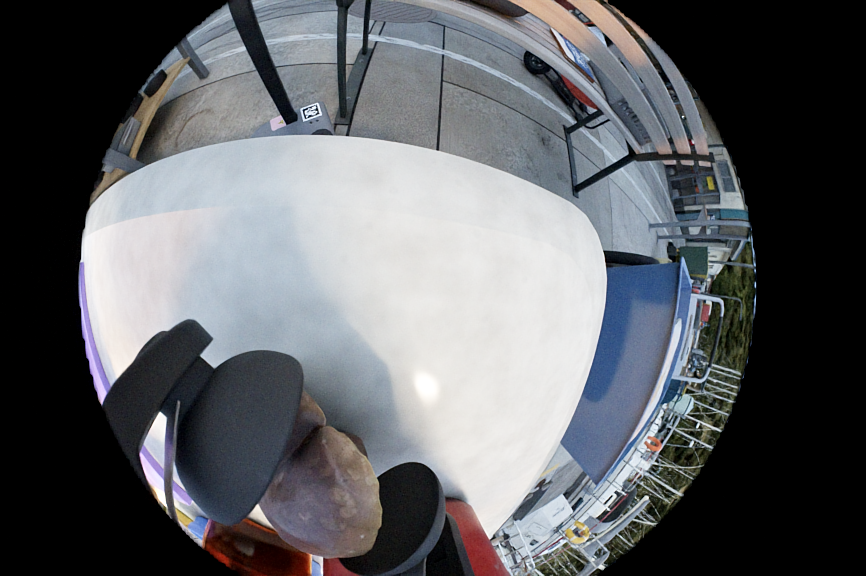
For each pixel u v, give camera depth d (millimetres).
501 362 74
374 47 520
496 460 84
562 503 1586
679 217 2160
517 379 78
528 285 73
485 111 689
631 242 1156
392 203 58
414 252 60
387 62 552
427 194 62
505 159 734
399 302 61
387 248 58
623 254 417
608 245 1015
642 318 256
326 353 56
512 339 74
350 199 54
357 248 56
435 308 64
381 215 57
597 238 96
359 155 58
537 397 84
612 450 231
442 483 76
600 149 954
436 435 70
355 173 56
